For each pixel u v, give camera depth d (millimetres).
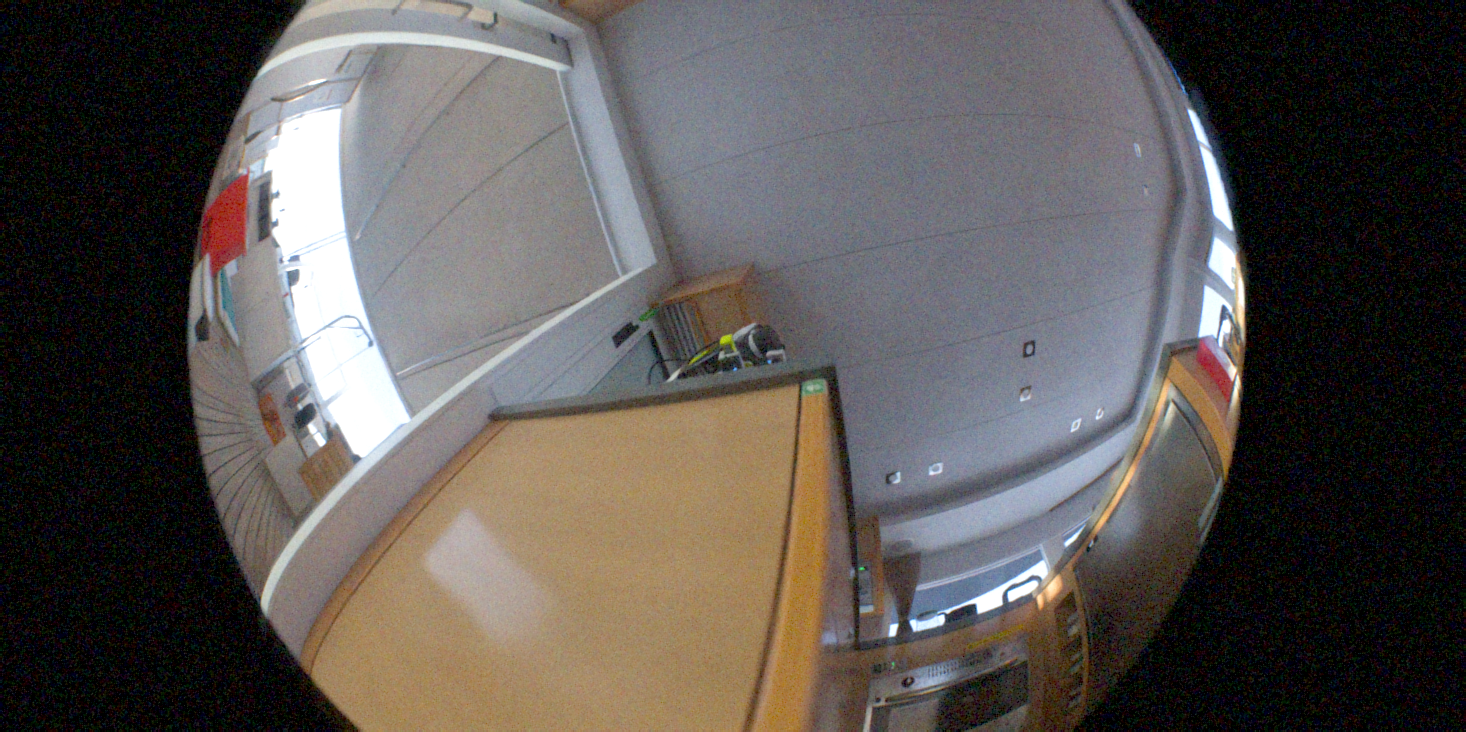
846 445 434
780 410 375
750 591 187
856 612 615
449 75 1448
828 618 163
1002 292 1259
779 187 1366
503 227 1819
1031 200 1055
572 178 1616
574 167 1590
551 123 1512
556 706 108
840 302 1486
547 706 107
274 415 1086
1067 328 1184
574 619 184
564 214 1705
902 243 1325
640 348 1913
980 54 848
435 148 1701
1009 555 1388
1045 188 1002
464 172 1730
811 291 1500
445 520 319
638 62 1248
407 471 391
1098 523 370
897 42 967
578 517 297
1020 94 858
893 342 1488
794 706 100
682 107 1310
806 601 165
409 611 165
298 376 1979
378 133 1748
